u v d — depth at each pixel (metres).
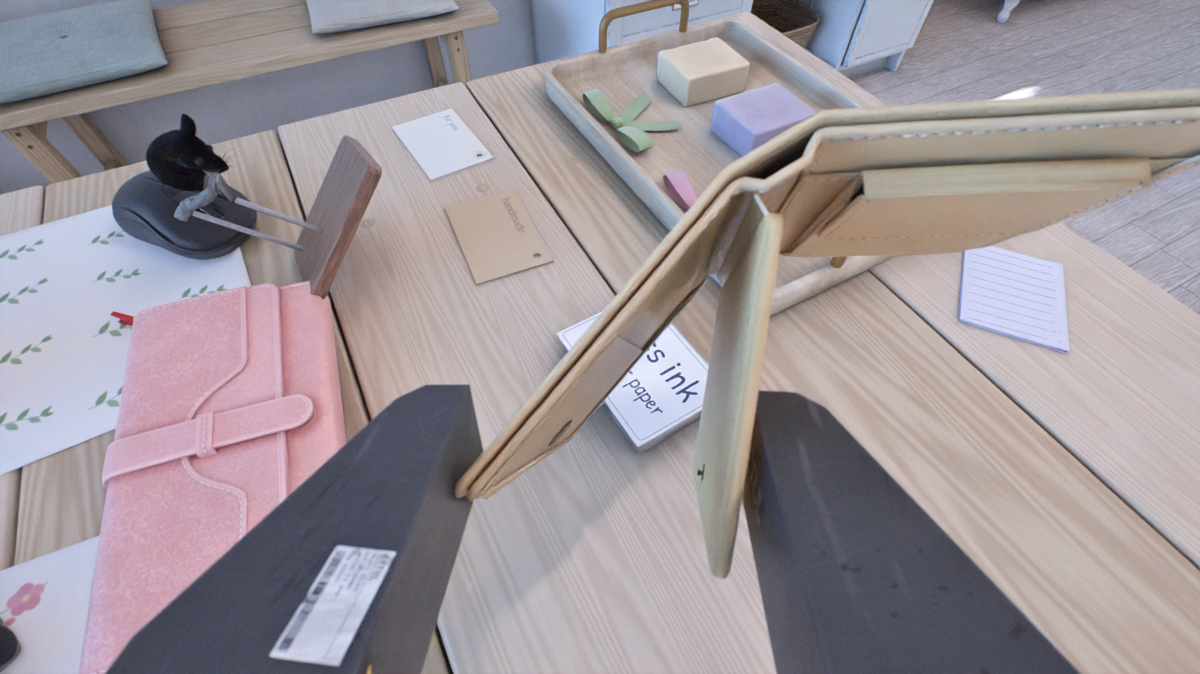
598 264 0.378
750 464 0.117
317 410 0.279
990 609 0.078
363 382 0.318
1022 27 2.224
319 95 1.572
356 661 0.073
